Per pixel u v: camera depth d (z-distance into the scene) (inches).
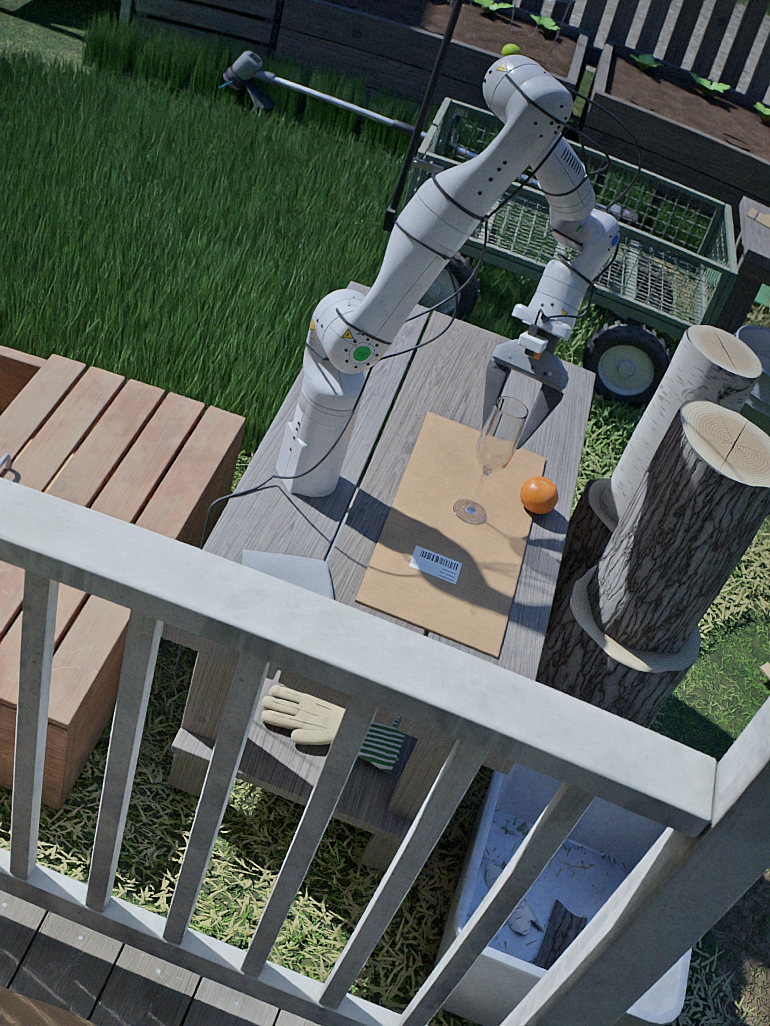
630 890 52.38
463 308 119.97
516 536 71.43
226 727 54.28
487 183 54.07
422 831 54.07
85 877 81.66
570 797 48.40
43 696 58.66
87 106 143.23
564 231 62.00
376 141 151.36
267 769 78.55
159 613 48.78
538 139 52.00
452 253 57.69
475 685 46.97
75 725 77.41
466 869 79.14
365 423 76.61
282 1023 75.32
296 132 147.37
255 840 84.71
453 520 71.57
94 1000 75.06
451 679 47.02
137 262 123.26
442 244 56.88
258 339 111.96
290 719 79.96
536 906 82.07
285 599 48.61
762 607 103.96
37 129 139.46
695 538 67.52
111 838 65.11
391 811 77.43
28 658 56.33
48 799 82.41
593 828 83.97
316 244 127.89
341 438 68.03
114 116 143.24
